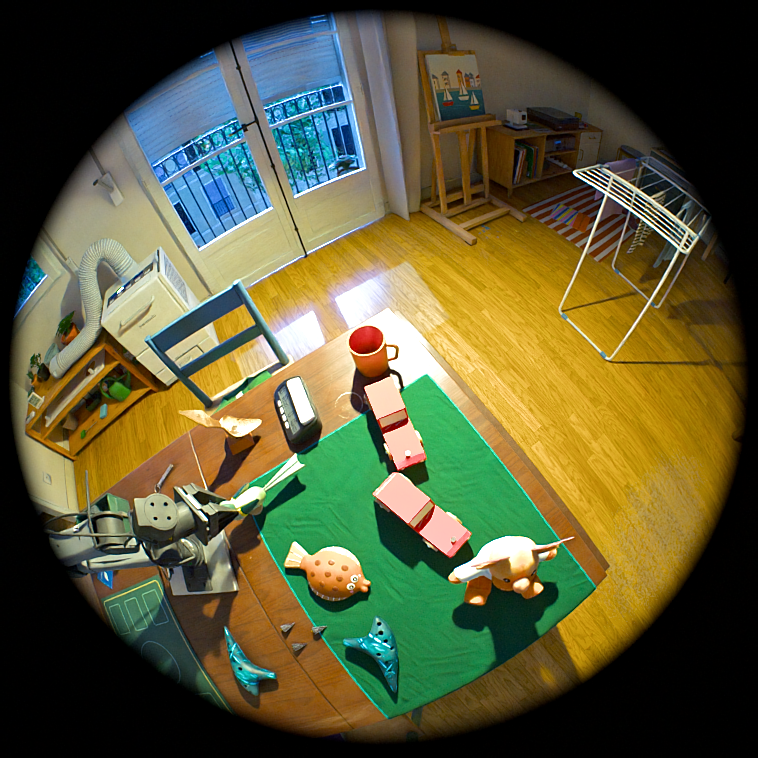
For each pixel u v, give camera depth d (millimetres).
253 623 510
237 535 617
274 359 1769
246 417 760
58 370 1201
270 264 2073
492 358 1587
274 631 500
